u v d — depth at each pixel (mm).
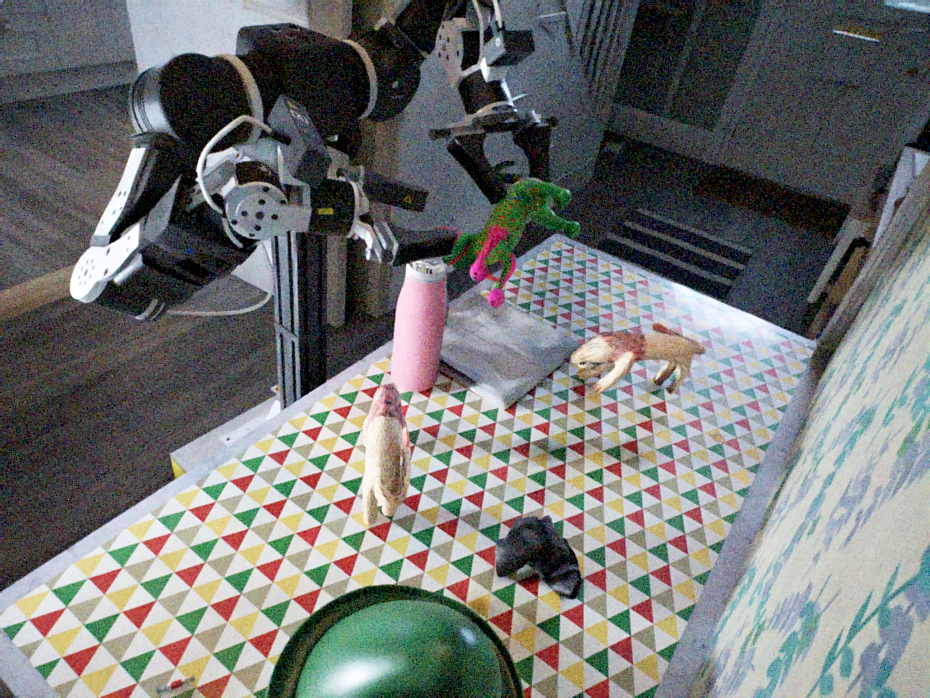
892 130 3792
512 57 705
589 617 710
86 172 3106
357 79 855
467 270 2849
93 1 3737
